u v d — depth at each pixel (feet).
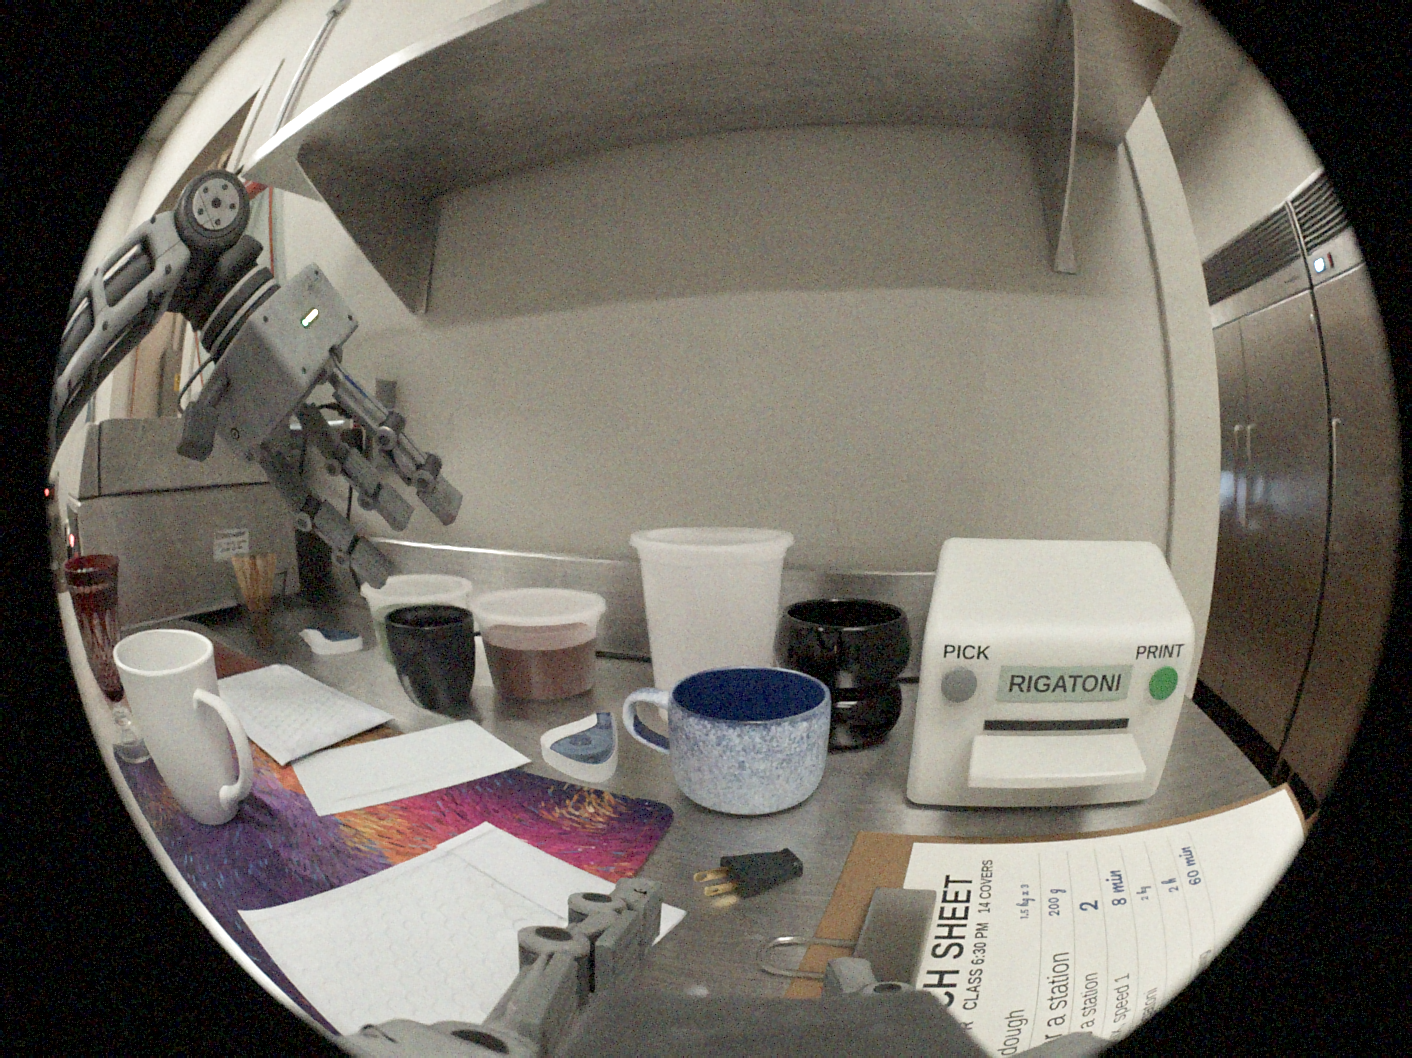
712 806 1.055
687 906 0.777
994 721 0.975
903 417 1.907
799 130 1.931
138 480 1.389
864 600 1.548
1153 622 0.881
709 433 2.071
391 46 2.479
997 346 1.814
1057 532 1.791
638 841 0.952
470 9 2.310
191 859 0.435
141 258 0.513
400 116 1.552
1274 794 0.593
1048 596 1.046
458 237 2.313
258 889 0.502
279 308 0.813
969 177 1.791
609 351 2.149
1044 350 1.771
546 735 1.301
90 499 1.062
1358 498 2.671
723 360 2.046
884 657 1.290
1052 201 1.597
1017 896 0.679
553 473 2.228
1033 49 1.177
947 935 0.627
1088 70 1.180
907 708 1.568
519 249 2.233
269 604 1.723
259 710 1.111
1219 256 5.717
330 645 1.772
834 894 0.782
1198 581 1.600
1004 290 1.794
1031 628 0.972
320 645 1.753
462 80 1.430
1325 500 3.471
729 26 1.307
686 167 2.044
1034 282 1.763
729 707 1.316
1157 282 1.620
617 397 2.149
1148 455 1.686
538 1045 0.168
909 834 0.956
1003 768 0.845
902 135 1.838
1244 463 5.628
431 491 1.125
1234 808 0.655
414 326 2.388
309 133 1.436
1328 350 3.132
